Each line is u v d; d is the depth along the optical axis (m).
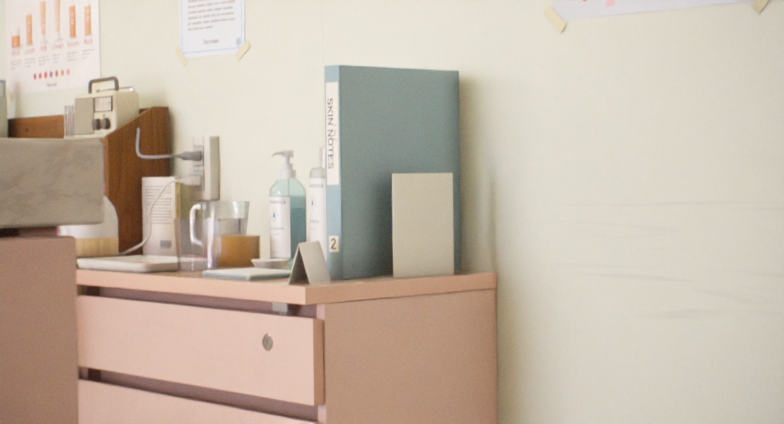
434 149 2.225
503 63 2.205
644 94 2.011
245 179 2.690
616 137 2.048
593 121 2.078
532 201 2.167
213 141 2.740
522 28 2.175
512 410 2.205
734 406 1.912
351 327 2.030
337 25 2.489
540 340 2.161
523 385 2.188
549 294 2.146
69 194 0.591
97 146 0.600
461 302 2.172
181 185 2.844
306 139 2.556
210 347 2.165
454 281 2.158
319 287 1.989
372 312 2.056
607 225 2.063
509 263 2.204
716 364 1.932
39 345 0.586
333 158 2.113
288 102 2.592
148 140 2.816
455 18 2.279
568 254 2.118
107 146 2.757
